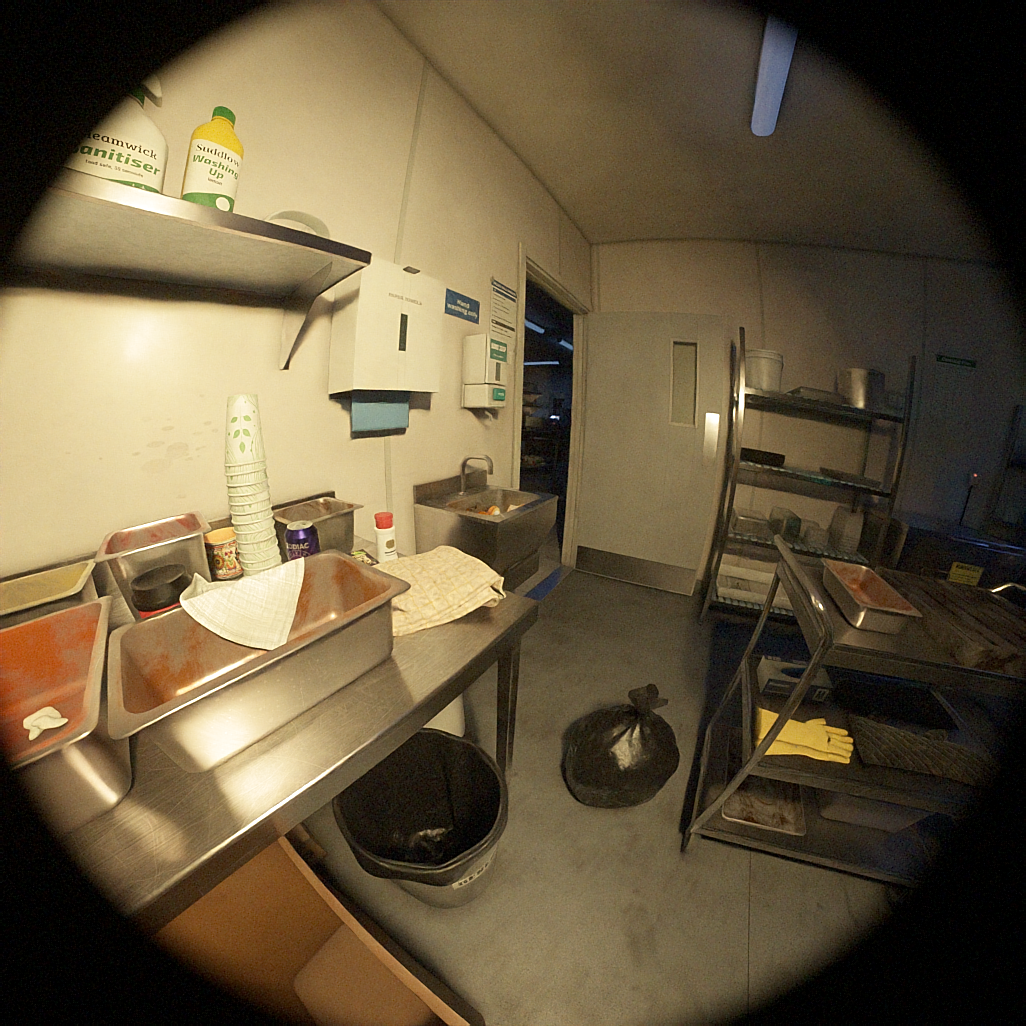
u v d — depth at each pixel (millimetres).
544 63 543
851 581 529
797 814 475
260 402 581
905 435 927
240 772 170
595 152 998
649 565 2297
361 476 879
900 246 820
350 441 825
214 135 206
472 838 657
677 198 1230
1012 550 573
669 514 2150
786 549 596
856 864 303
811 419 1541
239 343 498
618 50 461
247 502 415
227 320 458
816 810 473
